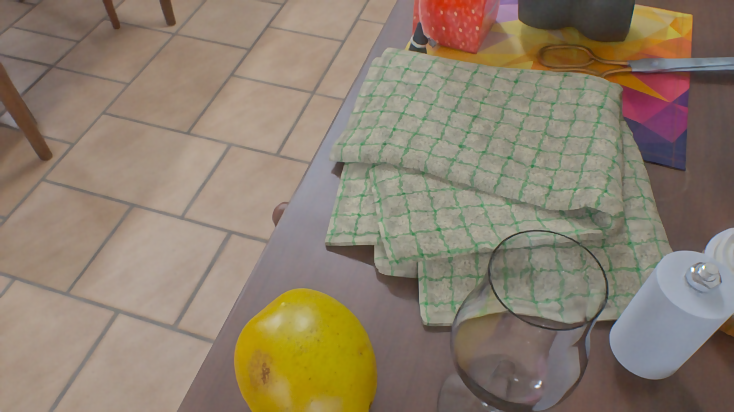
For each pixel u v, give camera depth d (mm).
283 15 2028
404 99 447
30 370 1210
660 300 284
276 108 1723
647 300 295
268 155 1602
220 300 1314
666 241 383
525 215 386
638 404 331
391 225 385
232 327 362
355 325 304
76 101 1742
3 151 1610
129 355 1231
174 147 1620
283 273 387
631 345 317
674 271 288
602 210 363
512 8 582
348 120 466
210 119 1693
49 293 1326
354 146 433
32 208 1483
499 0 549
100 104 1734
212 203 1493
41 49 1904
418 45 508
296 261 393
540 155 409
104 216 1466
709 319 272
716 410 329
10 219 1460
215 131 1661
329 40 1937
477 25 510
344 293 377
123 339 1254
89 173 1558
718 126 477
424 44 513
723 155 456
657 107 489
